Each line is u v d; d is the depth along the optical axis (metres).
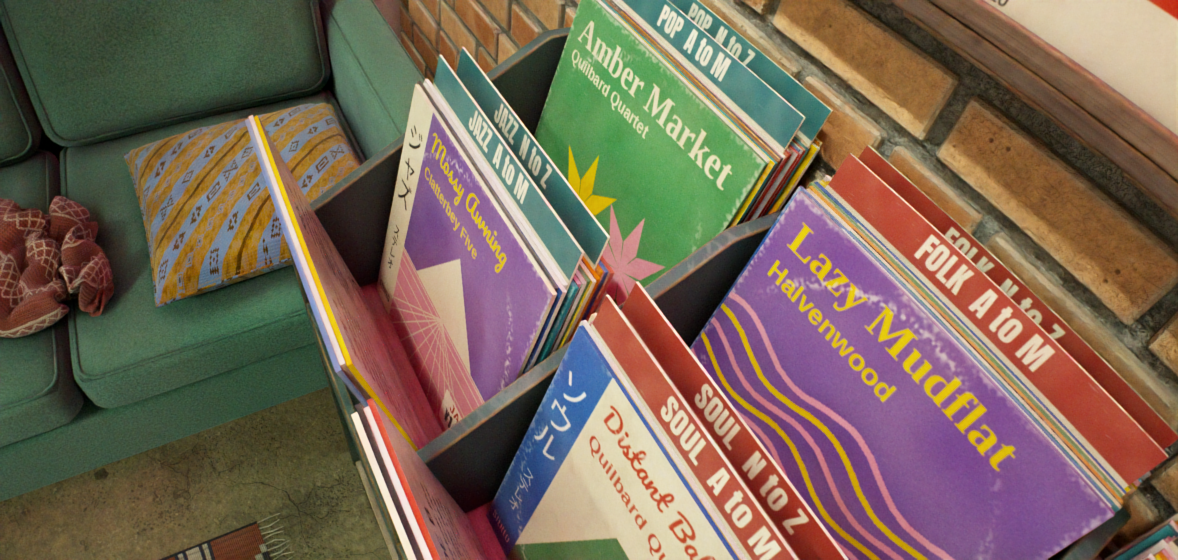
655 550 0.482
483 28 1.240
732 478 0.420
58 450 1.035
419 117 0.707
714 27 0.659
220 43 1.236
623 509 0.508
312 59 1.366
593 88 0.738
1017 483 0.430
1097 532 0.435
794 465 0.586
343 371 0.473
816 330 0.549
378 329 0.847
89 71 1.145
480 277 0.642
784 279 0.569
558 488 0.584
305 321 1.090
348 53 1.305
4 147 1.134
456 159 0.649
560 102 0.792
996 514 0.443
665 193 0.667
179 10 1.170
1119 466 0.396
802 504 0.411
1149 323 0.419
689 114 0.626
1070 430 0.420
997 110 0.470
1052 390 0.427
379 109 1.201
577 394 0.538
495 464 0.667
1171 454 0.425
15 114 1.128
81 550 1.145
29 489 1.059
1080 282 0.448
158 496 1.240
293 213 0.559
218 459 1.310
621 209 0.727
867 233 0.523
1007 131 0.464
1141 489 0.451
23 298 0.941
